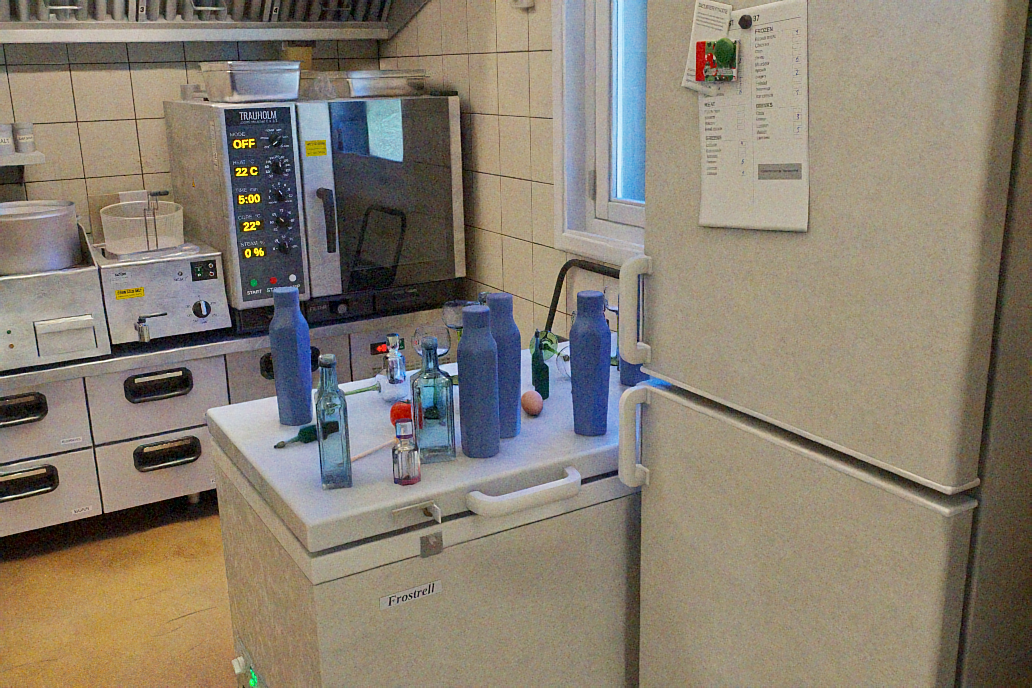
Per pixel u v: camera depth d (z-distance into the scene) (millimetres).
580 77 2924
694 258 1506
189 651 2558
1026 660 1350
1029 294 1165
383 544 1559
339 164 3224
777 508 1433
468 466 1676
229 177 3052
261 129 3067
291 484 1620
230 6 3570
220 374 3232
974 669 1286
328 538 1504
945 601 1217
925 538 1214
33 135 3292
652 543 1720
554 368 2201
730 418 1496
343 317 3420
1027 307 1169
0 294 2873
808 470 1368
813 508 1371
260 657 1923
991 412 1184
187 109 3316
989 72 1050
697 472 1581
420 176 3670
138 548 3119
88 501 3106
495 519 1660
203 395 3219
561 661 1808
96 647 2586
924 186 1138
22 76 3416
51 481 3070
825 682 1403
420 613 1626
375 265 3427
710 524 1573
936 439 1178
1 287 2870
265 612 1826
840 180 1242
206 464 3275
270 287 3191
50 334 2947
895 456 1234
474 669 1709
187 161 3435
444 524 1611
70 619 2722
